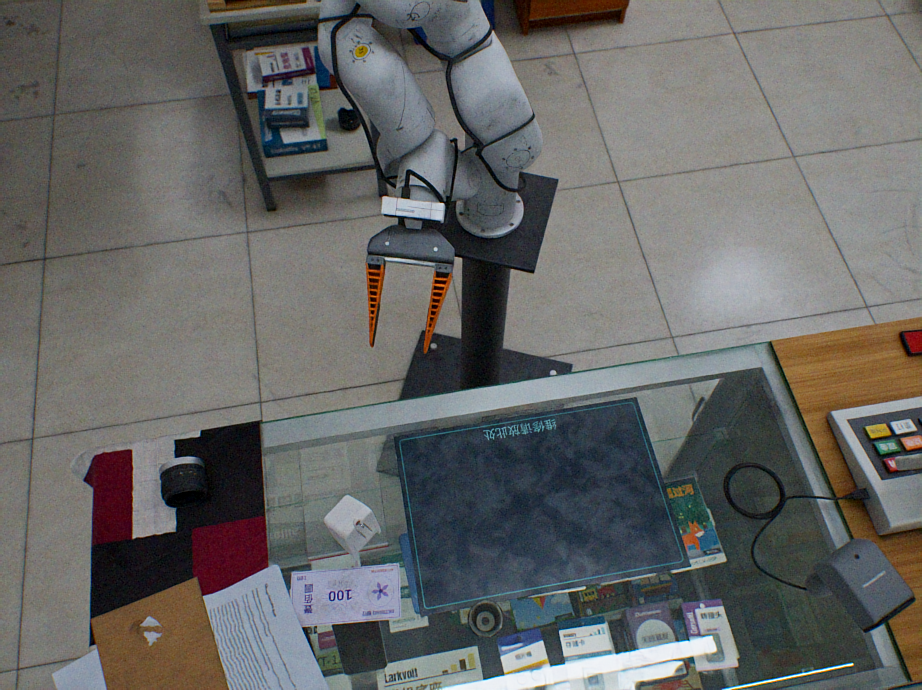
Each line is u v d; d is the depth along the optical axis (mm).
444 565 1243
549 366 2443
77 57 3033
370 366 2447
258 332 2496
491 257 1525
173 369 2432
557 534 1269
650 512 1288
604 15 3159
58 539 2189
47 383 2405
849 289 2605
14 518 2214
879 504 1259
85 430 2339
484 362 1990
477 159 1399
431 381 2412
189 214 2703
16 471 2276
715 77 3039
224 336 2488
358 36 1139
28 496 2244
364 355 2464
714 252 2665
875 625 1043
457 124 2912
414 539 1261
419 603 1216
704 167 2835
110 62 3023
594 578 1238
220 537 1261
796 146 2885
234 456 1324
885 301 2586
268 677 1168
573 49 3098
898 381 1409
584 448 1337
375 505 1289
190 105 2930
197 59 3038
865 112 2967
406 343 2486
